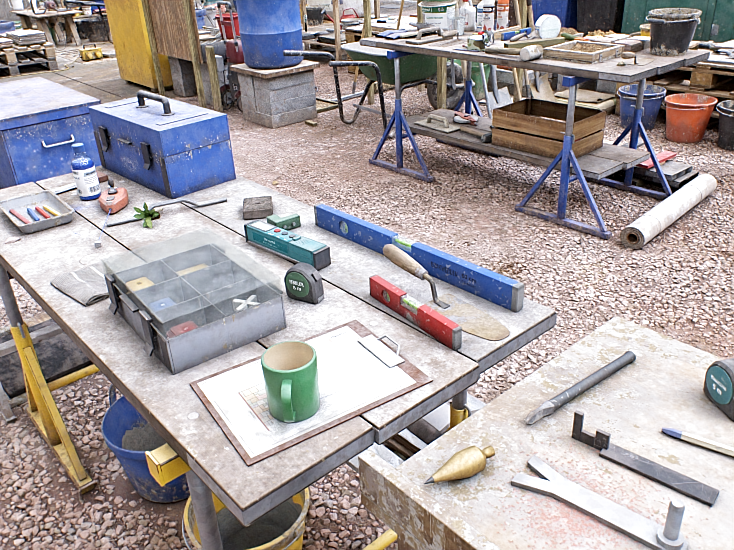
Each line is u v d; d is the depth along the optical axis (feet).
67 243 5.310
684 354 3.572
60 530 6.109
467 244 10.907
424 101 19.387
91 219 5.730
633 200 12.259
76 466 6.454
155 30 20.468
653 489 2.762
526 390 3.363
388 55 12.940
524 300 4.215
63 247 5.246
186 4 18.313
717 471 2.834
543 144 11.734
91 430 7.263
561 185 11.105
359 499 6.223
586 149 11.755
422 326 3.952
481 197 12.672
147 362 3.803
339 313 4.178
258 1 16.367
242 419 3.308
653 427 3.087
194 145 6.056
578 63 10.485
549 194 12.657
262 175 14.337
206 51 18.362
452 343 3.752
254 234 5.046
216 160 6.263
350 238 5.104
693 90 15.497
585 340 3.727
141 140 6.089
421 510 2.494
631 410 3.196
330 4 34.641
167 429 3.297
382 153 15.357
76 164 5.975
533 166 14.084
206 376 3.639
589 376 3.351
